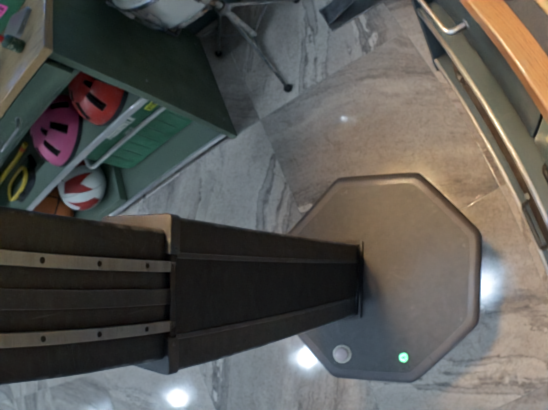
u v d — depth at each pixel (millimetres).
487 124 996
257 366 1358
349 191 1023
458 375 1042
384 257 959
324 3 1419
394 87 1256
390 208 967
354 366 953
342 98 1339
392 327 924
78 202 1591
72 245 317
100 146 1442
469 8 417
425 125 1195
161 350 401
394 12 1282
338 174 1314
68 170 1279
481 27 430
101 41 1019
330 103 1358
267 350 1349
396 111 1245
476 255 856
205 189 1558
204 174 1570
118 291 355
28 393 2080
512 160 897
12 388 2198
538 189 701
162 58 1294
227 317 499
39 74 837
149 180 1613
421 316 895
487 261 1055
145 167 1635
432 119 1185
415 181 946
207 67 1600
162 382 1549
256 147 1474
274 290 608
